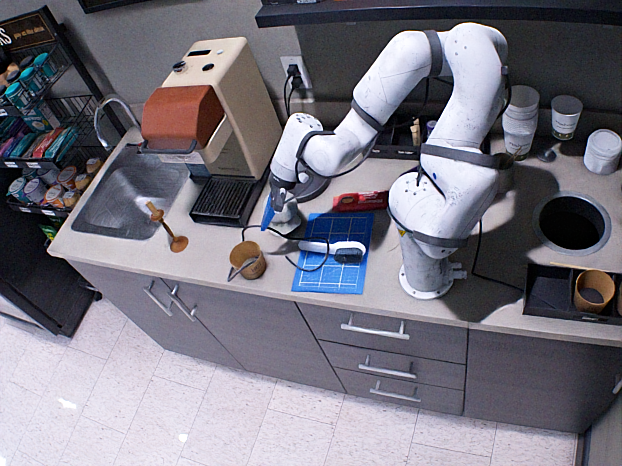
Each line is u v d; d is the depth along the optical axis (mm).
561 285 1005
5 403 2288
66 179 1898
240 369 1991
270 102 1401
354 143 998
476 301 1044
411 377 1332
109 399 2167
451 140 793
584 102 1166
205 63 1200
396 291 1112
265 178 1422
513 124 1146
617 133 1179
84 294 2503
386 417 1824
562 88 1159
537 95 1110
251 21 1301
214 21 1335
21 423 2189
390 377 1514
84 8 1393
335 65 1345
